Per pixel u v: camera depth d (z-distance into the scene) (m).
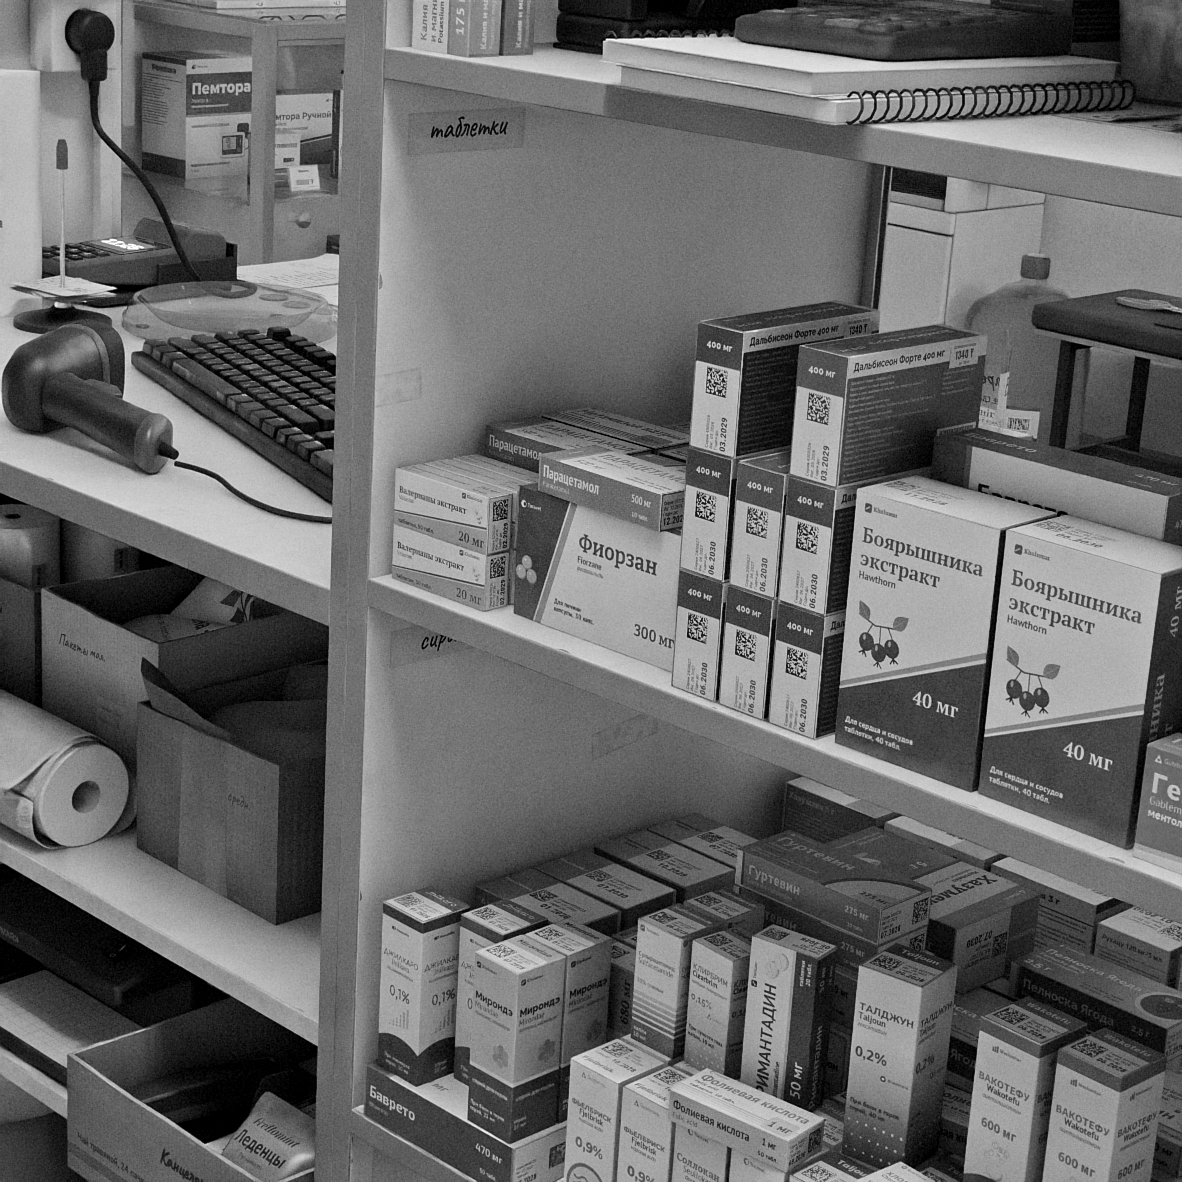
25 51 2.157
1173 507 1.110
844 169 1.615
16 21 2.144
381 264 1.360
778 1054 1.312
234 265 2.243
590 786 1.590
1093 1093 1.165
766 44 1.207
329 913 1.489
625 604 1.301
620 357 1.511
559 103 1.239
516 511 1.363
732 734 1.229
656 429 1.446
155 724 1.750
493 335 1.433
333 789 1.466
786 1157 1.258
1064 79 1.206
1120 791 1.090
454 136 1.374
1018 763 1.128
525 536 1.346
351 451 1.401
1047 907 1.573
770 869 1.413
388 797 1.466
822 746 1.196
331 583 1.434
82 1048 1.832
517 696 1.522
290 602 1.464
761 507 1.200
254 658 1.860
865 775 1.172
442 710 1.479
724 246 1.552
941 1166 1.274
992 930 1.438
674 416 1.559
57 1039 1.843
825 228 1.617
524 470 1.404
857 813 1.672
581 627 1.327
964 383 1.213
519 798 1.546
